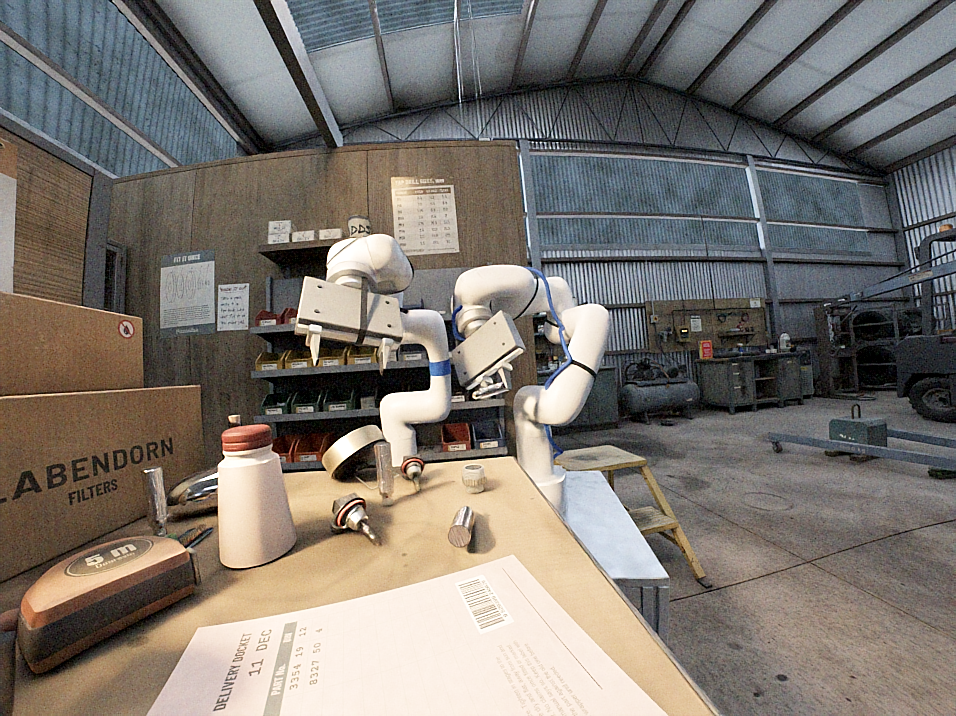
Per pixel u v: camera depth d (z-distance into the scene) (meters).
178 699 0.108
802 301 5.179
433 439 1.805
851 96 4.439
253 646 0.141
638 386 4.315
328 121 1.683
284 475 0.444
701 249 5.149
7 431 0.187
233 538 0.213
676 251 5.132
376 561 0.224
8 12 1.562
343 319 0.389
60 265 0.403
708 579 1.166
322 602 0.179
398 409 0.705
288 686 0.120
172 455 0.341
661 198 5.141
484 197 1.917
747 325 5.037
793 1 3.463
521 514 0.287
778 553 1.236
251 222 1.805
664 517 1.333
